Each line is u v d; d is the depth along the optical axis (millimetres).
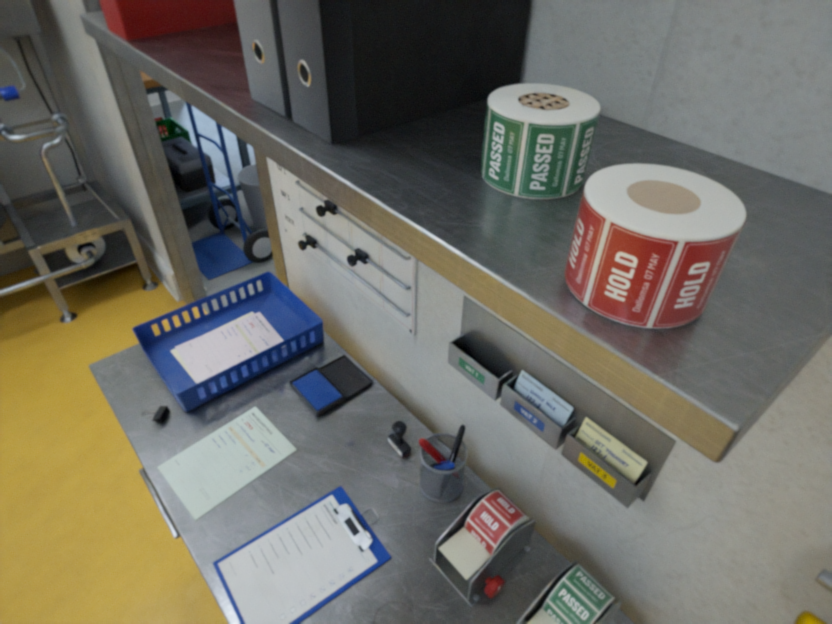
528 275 353
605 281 308
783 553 630
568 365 778
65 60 2600
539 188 423
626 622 827
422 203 423
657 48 506
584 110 409
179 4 787
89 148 2941
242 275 2984
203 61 694
